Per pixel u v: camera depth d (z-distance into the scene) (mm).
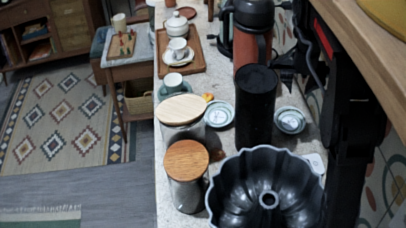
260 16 818
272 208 616
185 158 674
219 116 919
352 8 226
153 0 1571
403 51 187
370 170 600
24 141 2120
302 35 568
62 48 2452
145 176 1898
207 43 1184
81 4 2245
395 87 169
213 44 1178
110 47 1742
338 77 365
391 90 173
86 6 2256
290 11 958
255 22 829
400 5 183
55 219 1694
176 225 710
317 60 655
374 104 393
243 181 754
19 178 1898
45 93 2478
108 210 1745
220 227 681
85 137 2122
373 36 199
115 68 1714
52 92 2479
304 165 695
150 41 1779
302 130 852
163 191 773
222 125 876
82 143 2087
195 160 669
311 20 525
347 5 229
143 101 1936
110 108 2303
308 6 527
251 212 671
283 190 742
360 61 208
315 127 885
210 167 815
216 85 1023
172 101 795
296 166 712
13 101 2444
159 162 832
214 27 1259
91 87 2481
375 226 582
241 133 781
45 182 1878
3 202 1763
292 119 898
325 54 454
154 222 1692
